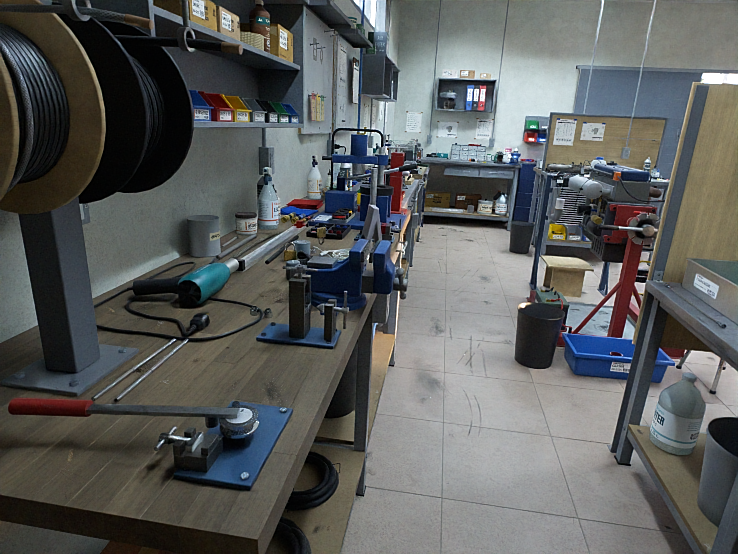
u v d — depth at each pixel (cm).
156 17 102.0
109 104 73.3
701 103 166.6
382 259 109.6
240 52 75.1
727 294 151.5
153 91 83.0
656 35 627.9
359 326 110.4
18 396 74.6
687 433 176.0
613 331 306.3
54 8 53.5
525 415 235.8
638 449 187.7
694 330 155.7
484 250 553.1
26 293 97.3
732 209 175.6
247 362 88.4
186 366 86.0
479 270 473.9
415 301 381.9
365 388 166.1
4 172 52.8
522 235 537.7
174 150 88.4
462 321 346.9
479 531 166.4
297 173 269.6
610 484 191.8
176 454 59.3
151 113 81.6
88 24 70.2
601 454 209.6
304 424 71.2
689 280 174.9
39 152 62.0
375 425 222.3
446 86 684.8
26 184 68.4
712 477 146.6
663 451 181.5
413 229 464.5
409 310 362.7
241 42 139.5
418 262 491.4
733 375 286.1
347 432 183.8
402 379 263.7
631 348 293.2
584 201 400.5
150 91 81.9
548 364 283.2
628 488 190.1
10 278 93.3
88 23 70.1
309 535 137.2
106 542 130.2
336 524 141.4
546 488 188.1
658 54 633.8
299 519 142.6
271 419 70.7
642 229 275.7
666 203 178.4
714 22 613.9
